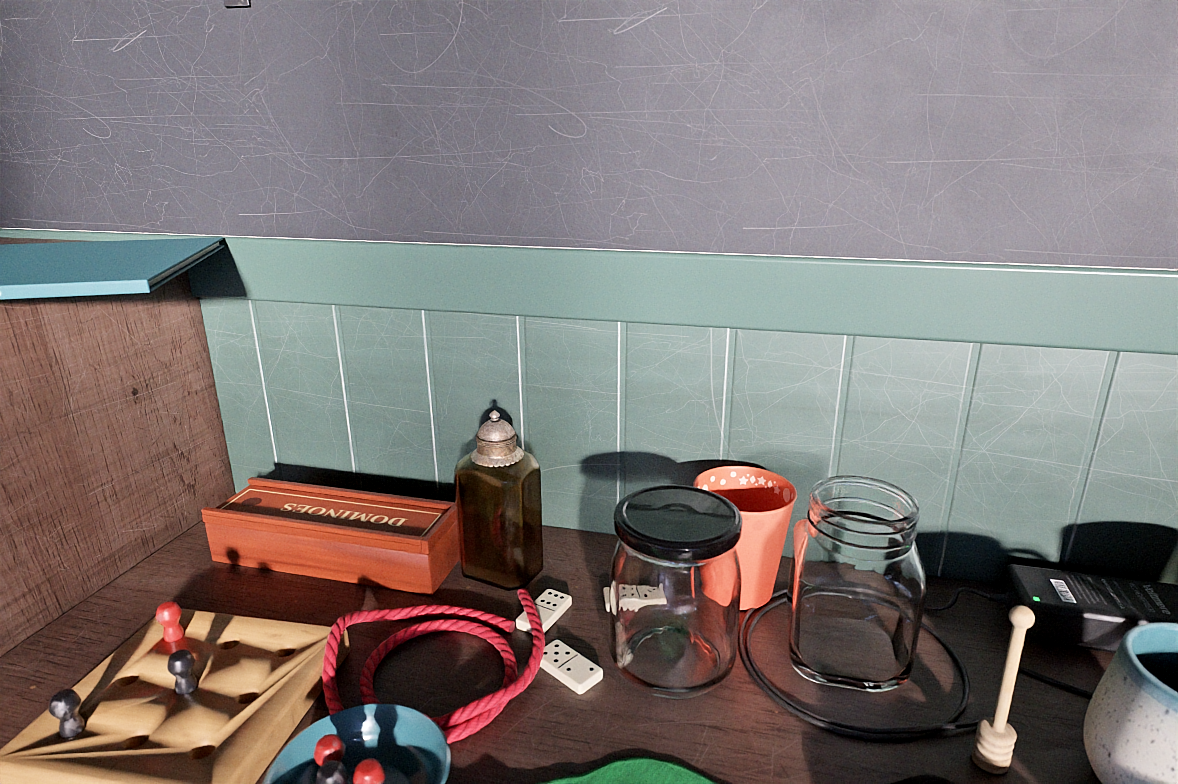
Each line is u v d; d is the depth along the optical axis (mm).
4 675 521
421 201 636
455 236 639
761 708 488
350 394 721
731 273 581
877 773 439
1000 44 495
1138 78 483
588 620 576
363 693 492
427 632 558
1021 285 532
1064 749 455
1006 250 536
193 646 516
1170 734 374
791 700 490
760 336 601
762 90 541
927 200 538
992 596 570
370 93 616
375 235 658
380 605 595
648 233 597
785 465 632
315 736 432
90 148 703
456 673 521
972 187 528
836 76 526
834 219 558
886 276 553
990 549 612
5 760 424
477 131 604
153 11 640
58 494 598
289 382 734
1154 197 502
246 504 661
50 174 724
